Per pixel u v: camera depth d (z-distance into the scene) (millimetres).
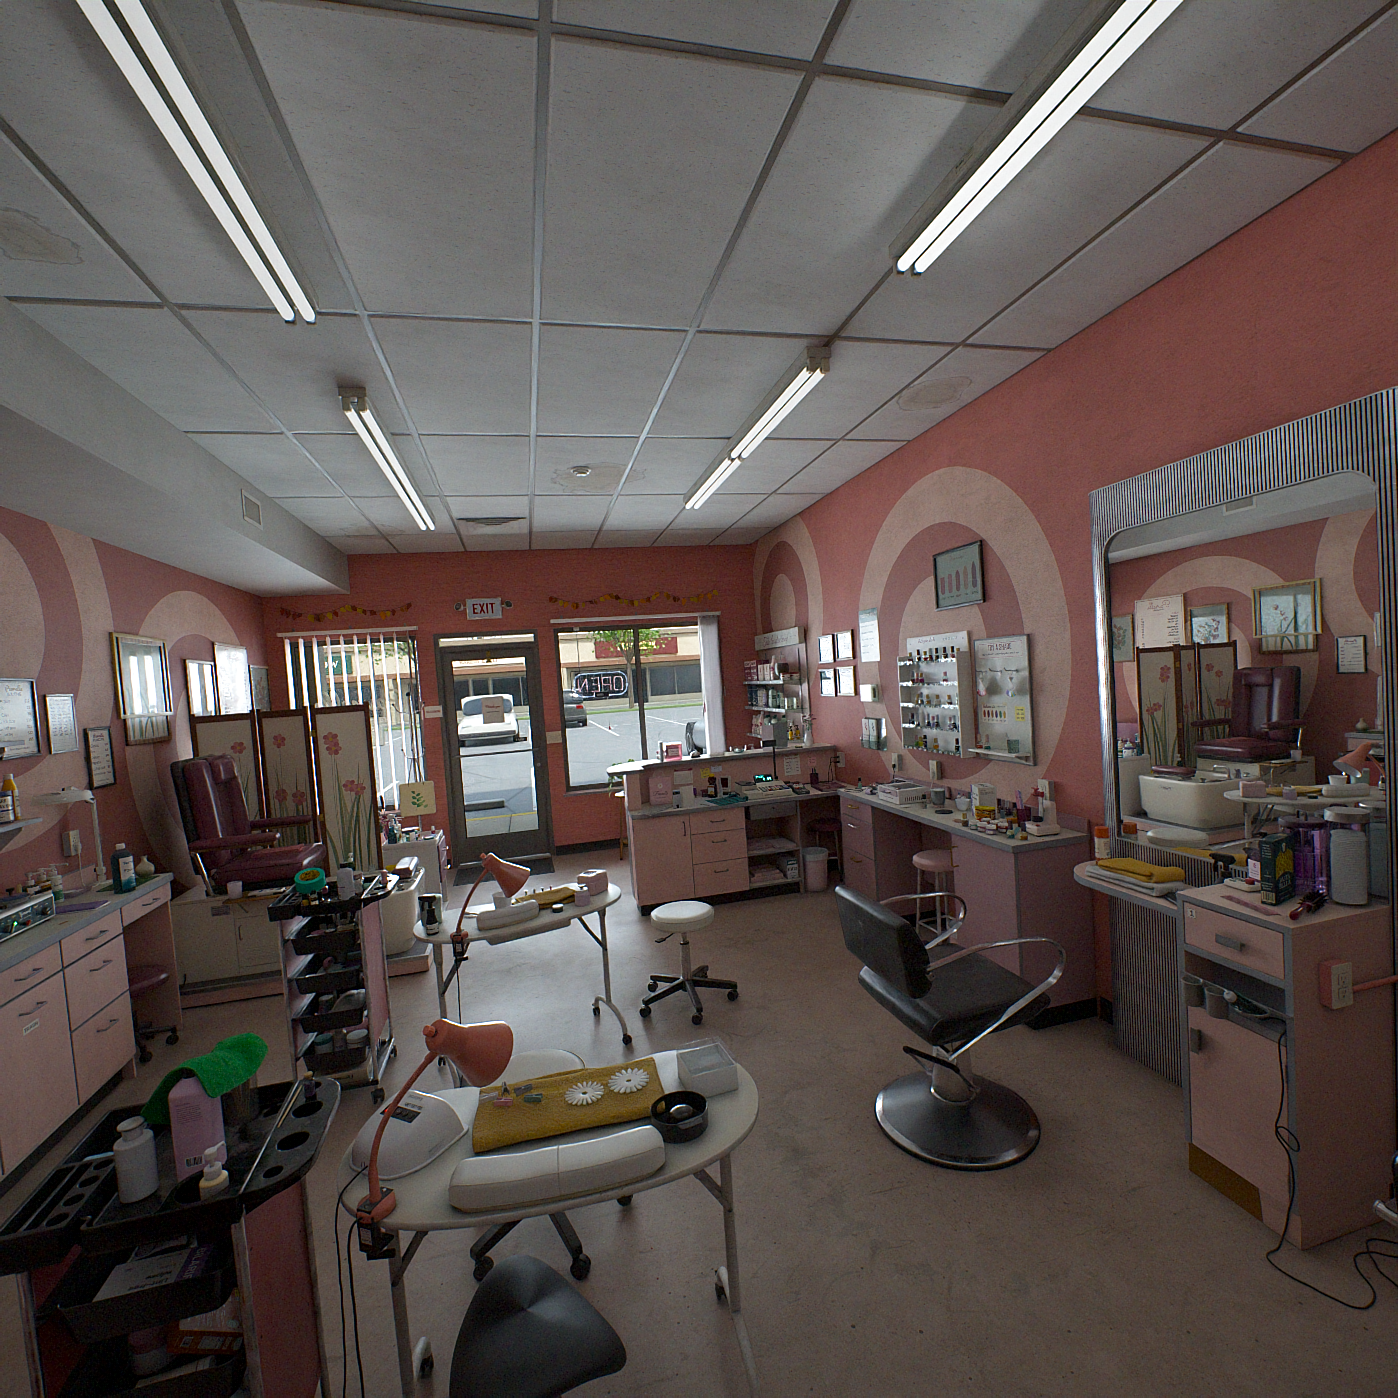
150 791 4261
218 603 5449
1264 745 2276
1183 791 2578
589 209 2018
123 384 2861
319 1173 2523
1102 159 1946
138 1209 1207
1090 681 3140
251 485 4266
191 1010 3984
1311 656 2116
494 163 1812
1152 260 2483
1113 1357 1658
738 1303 1710
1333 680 2062
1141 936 2797
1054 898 3164
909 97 1693
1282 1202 1937
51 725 3400
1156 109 1778
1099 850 2867
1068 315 2859
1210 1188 2155
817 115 1731
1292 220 2182
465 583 6823
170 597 4699
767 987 3787
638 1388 1670
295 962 2987
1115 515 2763
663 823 5030
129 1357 1288
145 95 1416
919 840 4490
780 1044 3196
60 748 3453
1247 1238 1961
